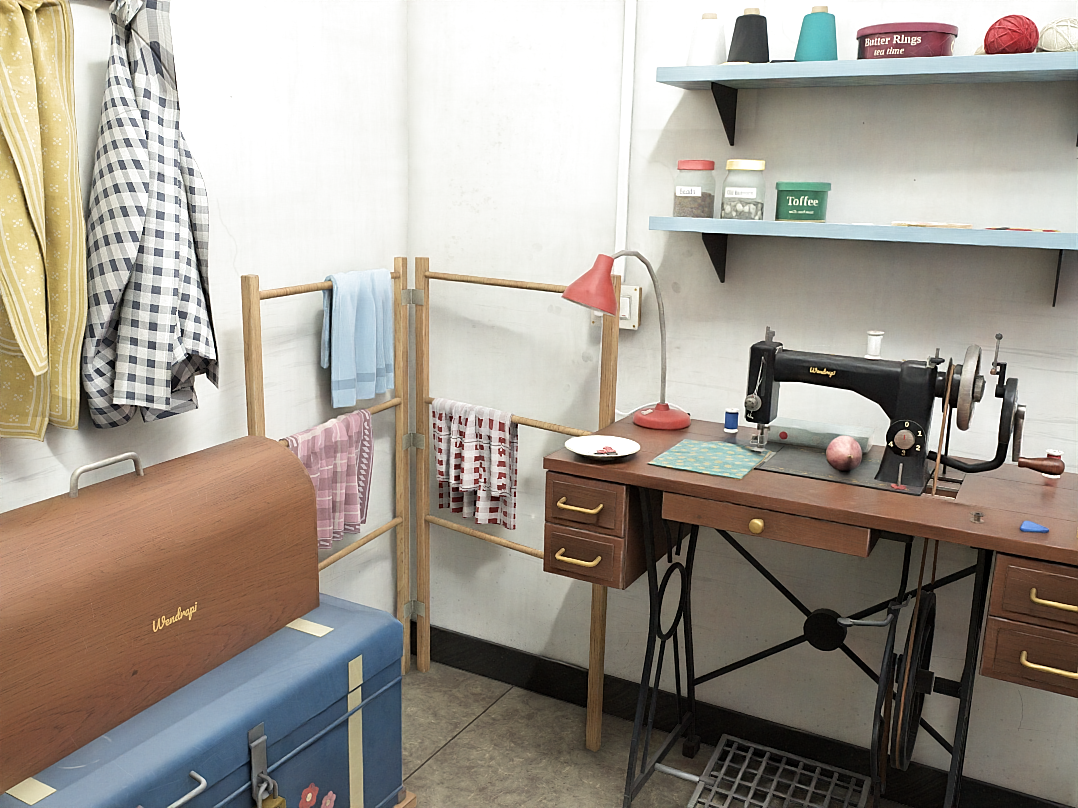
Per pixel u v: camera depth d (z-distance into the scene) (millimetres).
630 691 2274
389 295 2181
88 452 1643
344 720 1484
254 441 1547
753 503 1553
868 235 1666
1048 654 1381
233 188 1846
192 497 1351
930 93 1737
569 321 2179
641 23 1969
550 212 2150
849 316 1880
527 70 2112
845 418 1921
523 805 1975
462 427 2251
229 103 1810
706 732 2196
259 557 1444
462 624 2498
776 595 2063
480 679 2470
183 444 1822
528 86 2118
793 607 2050
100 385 1568
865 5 1761
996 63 1524
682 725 2068
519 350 2257
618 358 2137
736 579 2101
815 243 1885
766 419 1716
